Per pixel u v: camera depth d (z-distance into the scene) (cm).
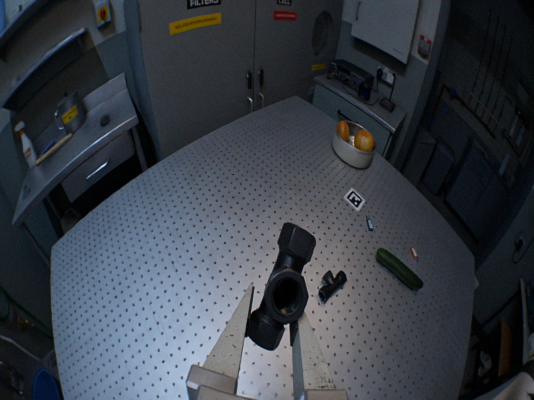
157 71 60.6
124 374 30.2
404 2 70.4
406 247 55.1
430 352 34.2
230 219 58.5
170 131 77.9
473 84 113.8
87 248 46.8
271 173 71.0
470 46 97.0
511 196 51.3
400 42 86.2
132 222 54.9
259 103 108.8
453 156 156.9
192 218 57.8
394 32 86.3
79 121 73.1
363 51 119.7
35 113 51.9
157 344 36.4
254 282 48.0
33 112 50.1
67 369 24.2
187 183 66.0
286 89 118.6
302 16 94.5
